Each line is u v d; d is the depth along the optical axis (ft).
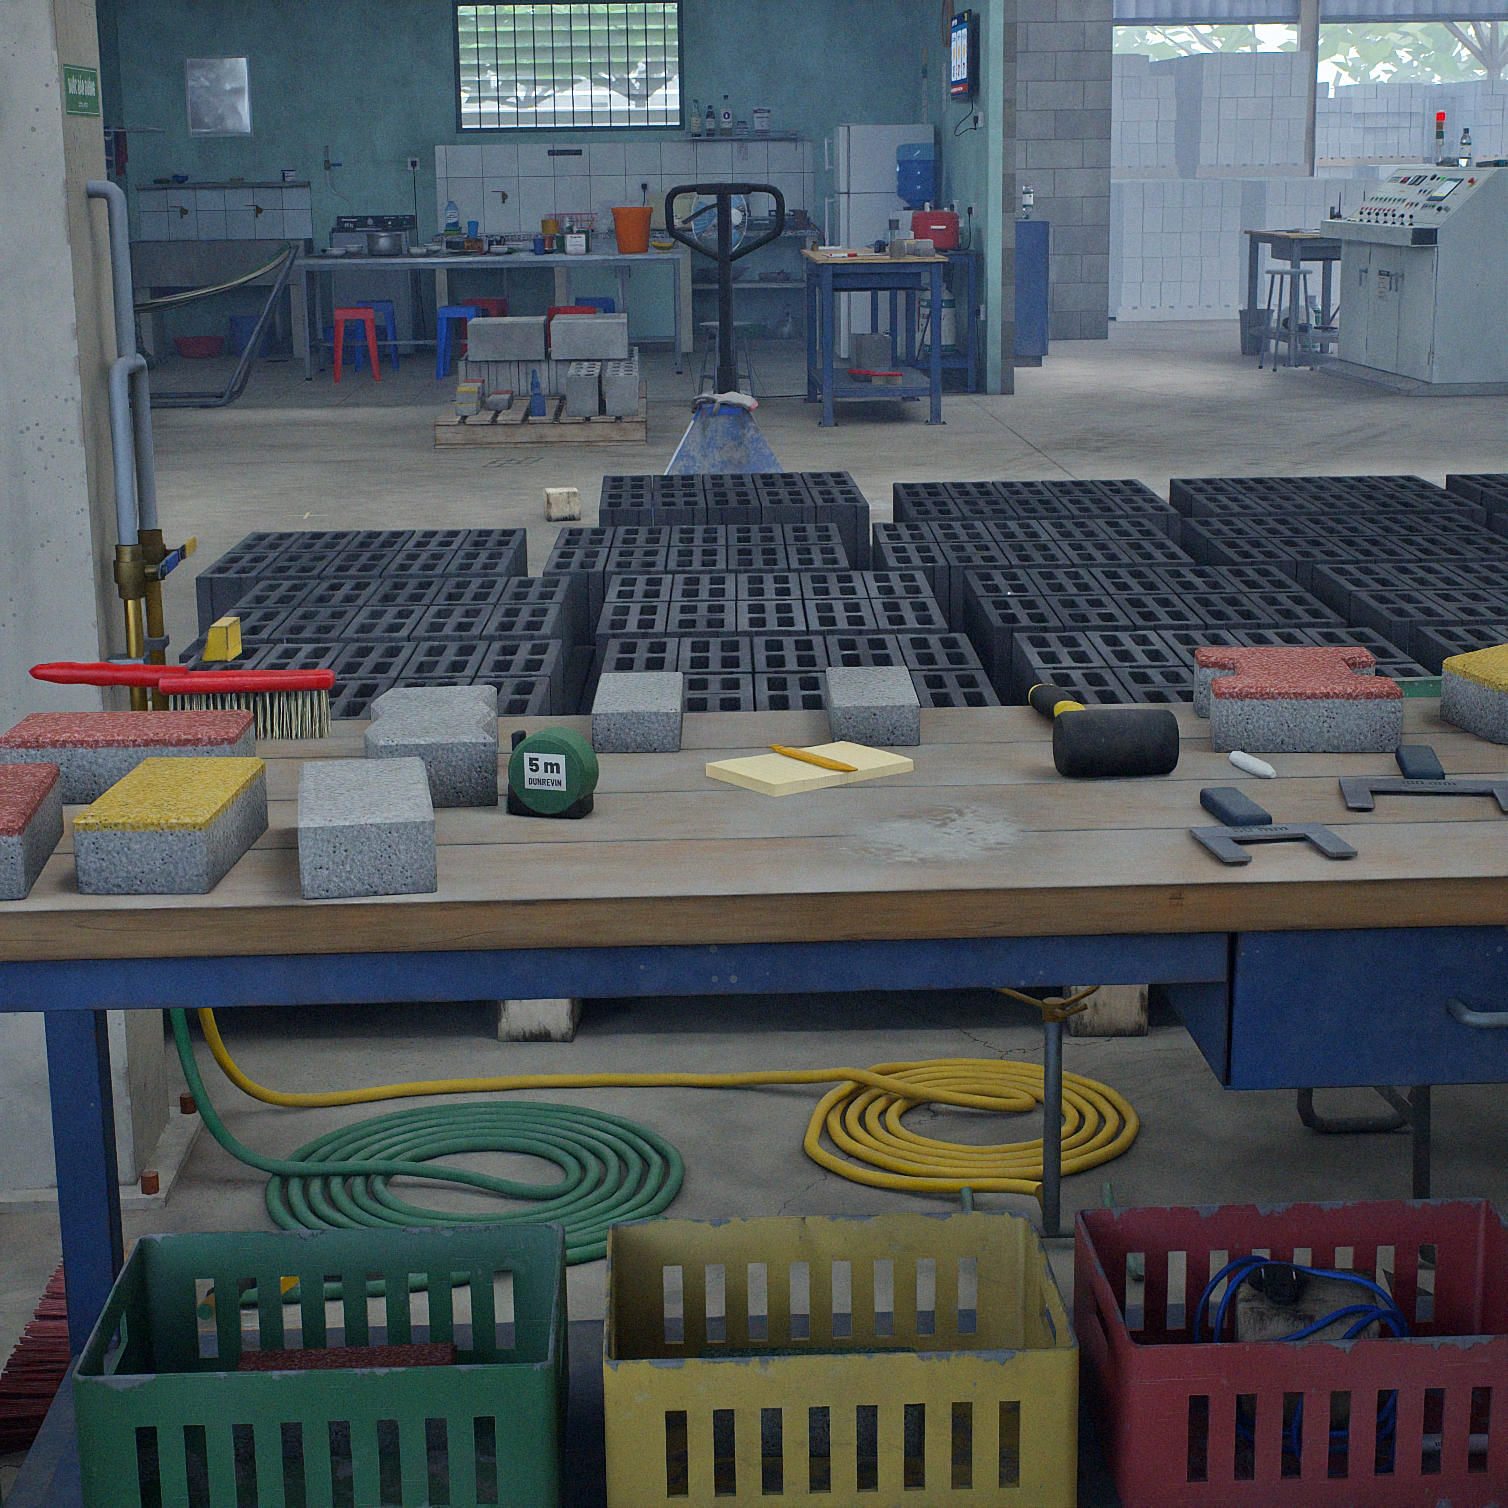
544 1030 13.280
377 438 42.201
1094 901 6.389
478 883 6.474
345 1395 7.153
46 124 10.390
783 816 7.084
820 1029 13.428
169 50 59.569
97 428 10.930
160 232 60.412
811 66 60.150
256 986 6.478
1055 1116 10.537
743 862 6.630
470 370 44.215
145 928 6.319
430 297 60.994
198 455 40.135
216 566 22.019
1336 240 52.821
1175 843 6.750
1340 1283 7.940
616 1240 8.102
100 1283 8.506
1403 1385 7.259
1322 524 23.765
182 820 6.374
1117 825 6.938
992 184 47.358
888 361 45.445
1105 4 60.079
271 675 8.101
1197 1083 12.574
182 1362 8.151
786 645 18.108
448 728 7.308
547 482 36.169
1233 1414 7.260
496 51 59.921
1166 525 24.447
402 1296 8.128
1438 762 7.374
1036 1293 7.931
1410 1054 6.611
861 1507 7.282
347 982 6.484
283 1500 7.215
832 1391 7.202
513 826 7.020
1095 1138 11.727
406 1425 7.179
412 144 60.217
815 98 60.311
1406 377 47.841
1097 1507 7.465
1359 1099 12.331
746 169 60.563
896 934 6.390
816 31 59.983
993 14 46.703
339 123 60.056
